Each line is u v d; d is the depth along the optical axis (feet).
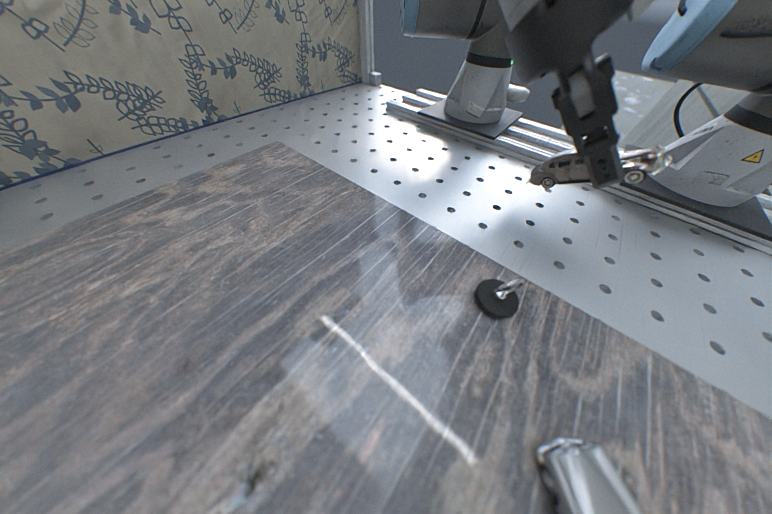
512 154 1.221
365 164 1.100
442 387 0.507
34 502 0.365
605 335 0.604
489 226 0.859
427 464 0.425
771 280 0.764
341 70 1.767
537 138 1.255
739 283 0.748
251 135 1.242
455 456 0.434
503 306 0.603
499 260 0.755
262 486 0.395
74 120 0.915
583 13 0.438
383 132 1.343
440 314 0.618
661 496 0.410
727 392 0.531
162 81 1.054
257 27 1.219
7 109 0.782
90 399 0.458
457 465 0.426
